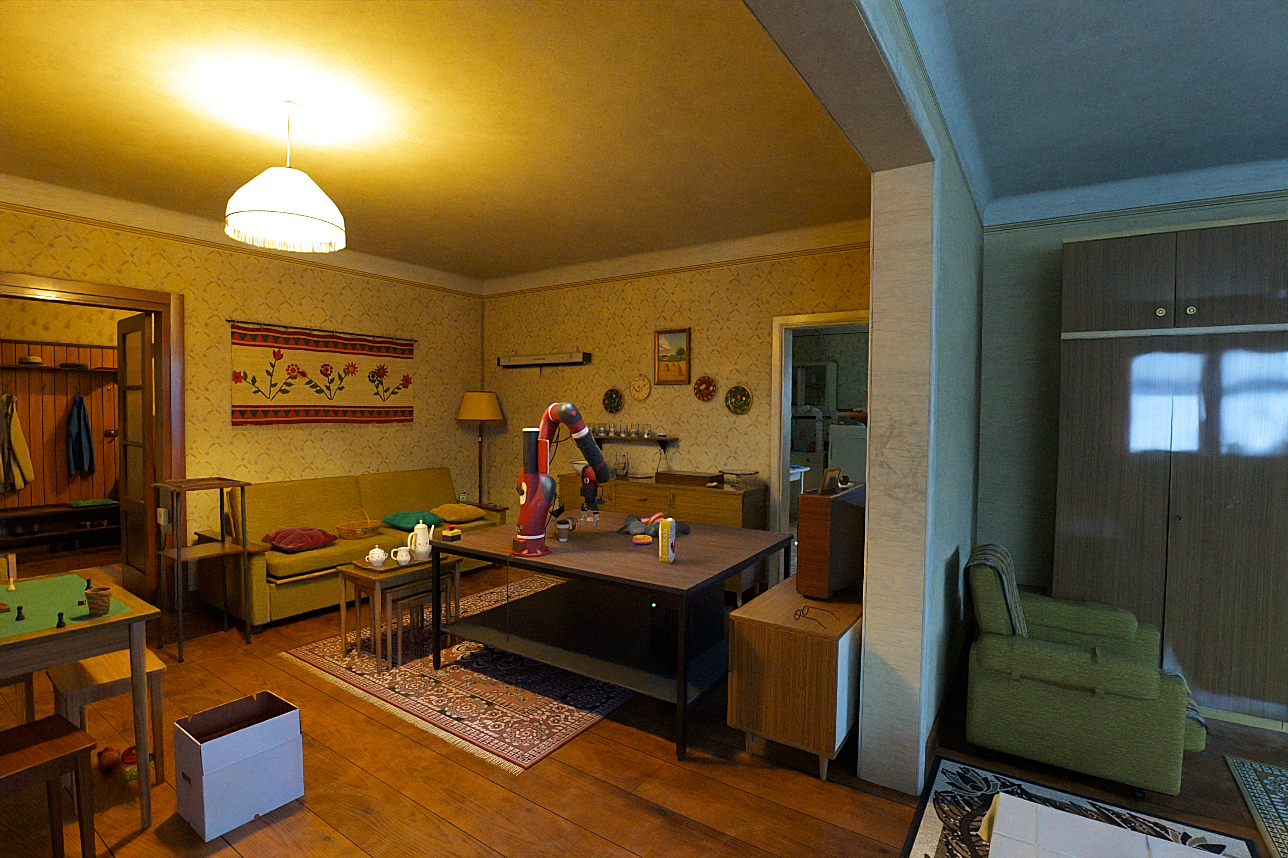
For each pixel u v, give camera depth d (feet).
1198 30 6.477
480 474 19.634
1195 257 9.018
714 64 7.511
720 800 7.199
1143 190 10.848
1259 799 6.978
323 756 7.967
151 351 13.629
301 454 15.881
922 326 7.142
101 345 19.222
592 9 6.469
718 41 7.027
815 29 4.601
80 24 6.557
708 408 16.032
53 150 9.894
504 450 20.380
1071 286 9.939
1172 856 4.075
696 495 14.603
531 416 19.647
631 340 17.378
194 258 13.705
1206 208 10.351
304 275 15.812
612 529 11.797
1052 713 7.447
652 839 6.518
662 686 8.599
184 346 13.600
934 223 7.052
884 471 7.419
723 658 9.596
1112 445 9.670
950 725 8.939
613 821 6.806
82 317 18.859
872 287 7.466
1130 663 7.002
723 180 11.398
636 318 17.266
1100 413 9.753
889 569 7.404
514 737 8.526
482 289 20.810
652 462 17.056
